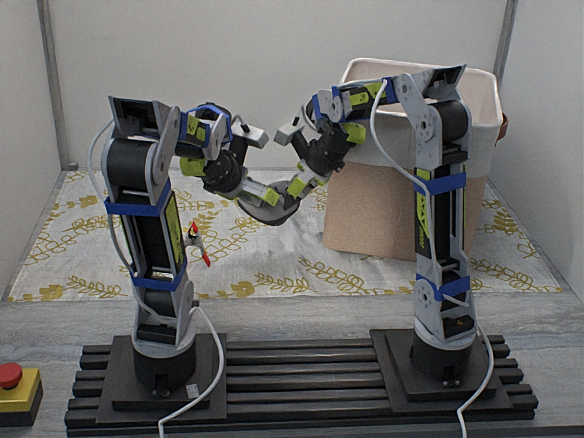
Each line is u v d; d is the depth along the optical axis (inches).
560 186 54.59
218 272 52.86
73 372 42.72
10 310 47.80
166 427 38.40
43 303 48.64
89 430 37.99
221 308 49.00
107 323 47.01
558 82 54.80
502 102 65.91
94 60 62.39
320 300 50.32
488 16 63.47
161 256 37.09
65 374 42.53
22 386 38.63
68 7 59.79
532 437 41.44
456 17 63.26
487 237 59.19
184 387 38.70
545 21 56.96
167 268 37.64
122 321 47.26
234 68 63.92
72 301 48.99
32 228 56.80
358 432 39.42
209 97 65.17
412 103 36.80
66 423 37.57
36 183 58.09
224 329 46.97
